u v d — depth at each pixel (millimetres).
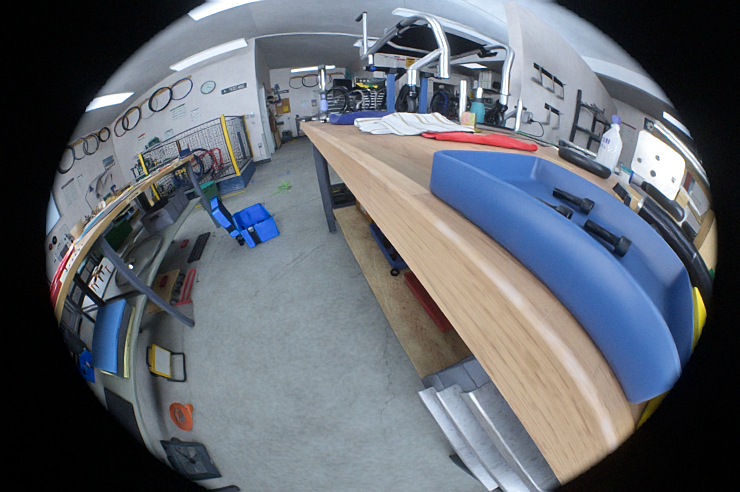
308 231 1496
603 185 155
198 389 491
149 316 744
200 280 1073
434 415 260
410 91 431
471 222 68
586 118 1122
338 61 3648
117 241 738
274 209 1797
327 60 3480
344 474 279
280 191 2106
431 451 384
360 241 1057
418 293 729
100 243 243
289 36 1542
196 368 587
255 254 1293
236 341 773
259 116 2627
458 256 62
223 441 284
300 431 454
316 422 504
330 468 302
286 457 317
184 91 1399
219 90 1826
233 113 2338
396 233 107
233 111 2307
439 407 274
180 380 480
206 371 593
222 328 819
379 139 202
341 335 858
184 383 484
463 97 366
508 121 1074
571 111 1013
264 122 3494
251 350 748
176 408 321
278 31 1223
